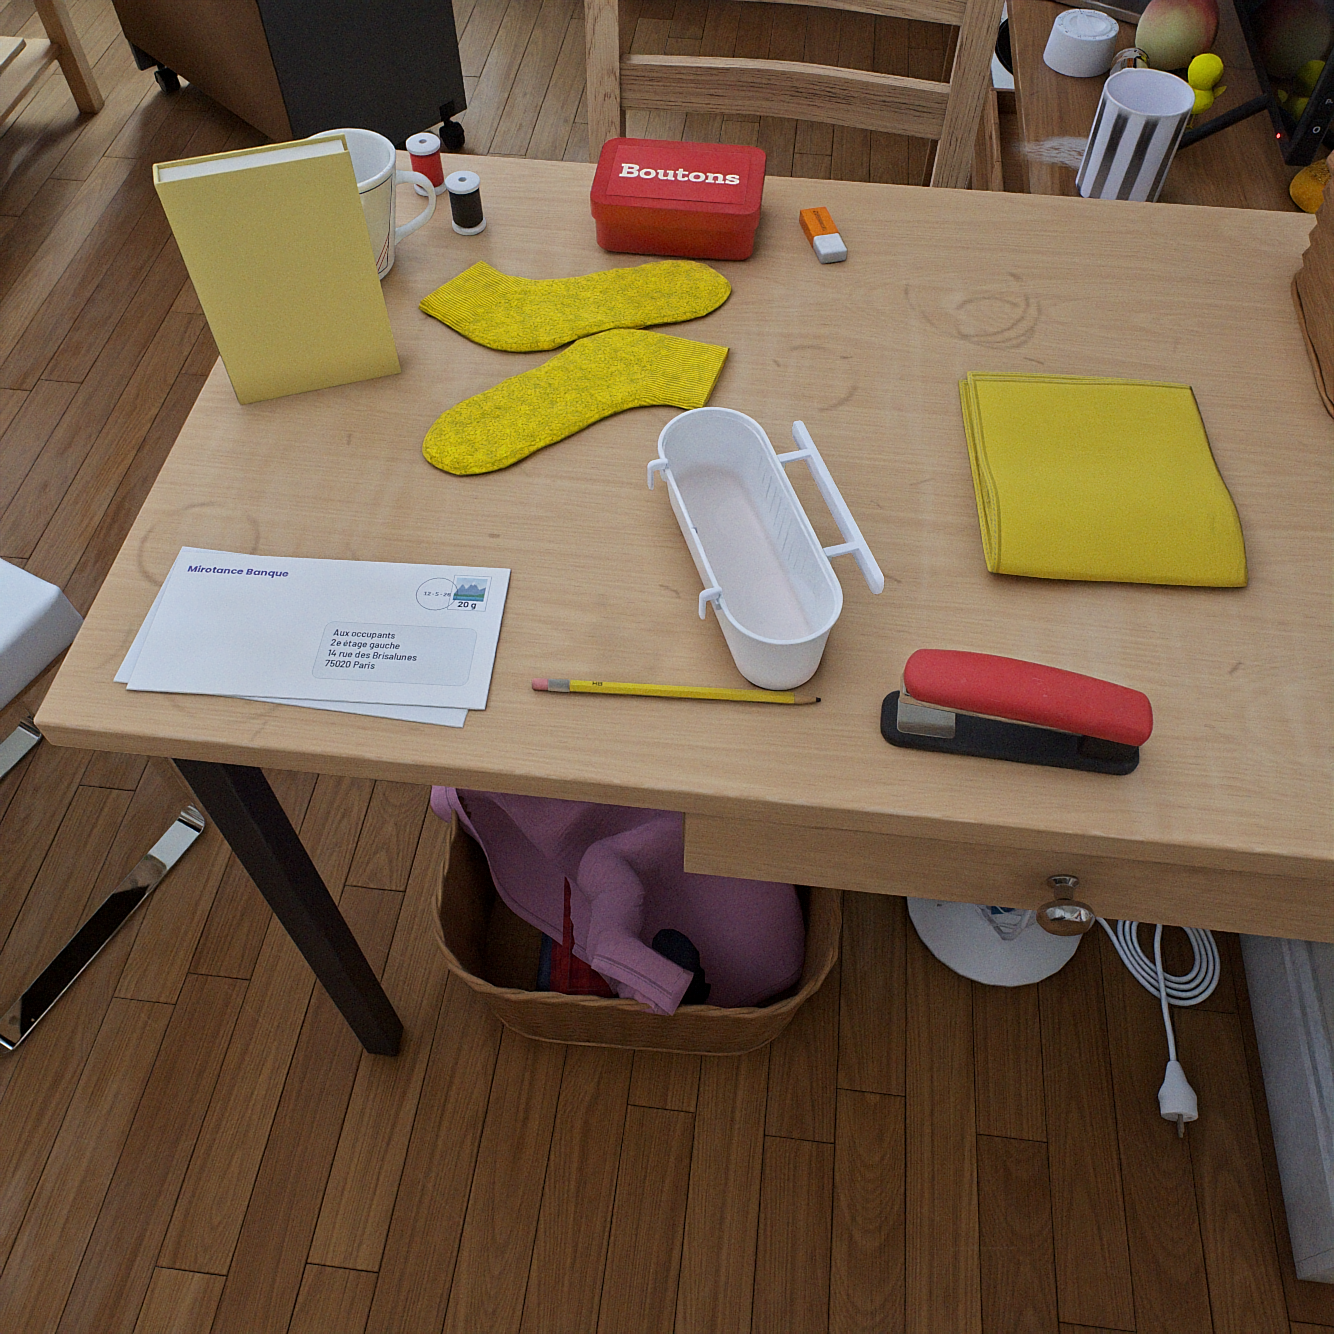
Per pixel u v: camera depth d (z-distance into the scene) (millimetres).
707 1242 1218
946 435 851
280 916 1017
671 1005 1151
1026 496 780
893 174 2322
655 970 1166
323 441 846
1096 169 1126
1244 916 744
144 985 1374
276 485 821
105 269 2146
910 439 848
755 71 1212
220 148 2371
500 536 794
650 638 745
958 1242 1218
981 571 777
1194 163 1190
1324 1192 1163
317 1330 1172
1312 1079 1213
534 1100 1300
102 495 1823
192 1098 1300
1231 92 1267
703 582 760
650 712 713
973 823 673
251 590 764
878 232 990
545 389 866
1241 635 747
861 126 1234
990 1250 1214
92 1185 1248
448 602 758
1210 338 913
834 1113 1292
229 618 751
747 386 881
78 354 2011
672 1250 1213
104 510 1805
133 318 2067
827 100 1222
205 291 788
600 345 894
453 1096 1302
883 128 1229
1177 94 1104
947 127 1204
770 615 753
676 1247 1215
